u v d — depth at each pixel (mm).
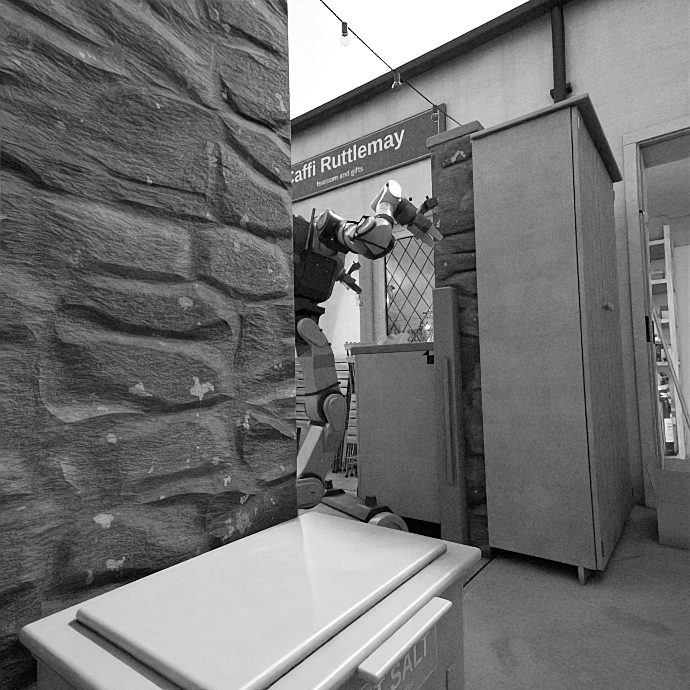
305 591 589
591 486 1610
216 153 867
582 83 2765
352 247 1623
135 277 726
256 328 919
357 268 2563
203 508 801
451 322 1892
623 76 2641
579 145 1690
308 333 1867
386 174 3577
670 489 1950
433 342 2008
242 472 872
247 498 878
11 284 597
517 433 1760
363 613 560
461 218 1960
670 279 3476
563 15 2846
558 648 1260
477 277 1877
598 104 2709
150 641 492
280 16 1031
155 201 762
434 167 2046
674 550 1912
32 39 636
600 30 2722
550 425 1691
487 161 1870
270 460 930
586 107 1707
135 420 713
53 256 637
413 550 712
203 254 830
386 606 575
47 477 617
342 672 459
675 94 2494
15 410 593
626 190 2592
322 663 468
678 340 3896
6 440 584
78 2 688
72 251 656
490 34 2972
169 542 748
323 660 473
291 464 976
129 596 593
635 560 1816
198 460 797
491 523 1810
